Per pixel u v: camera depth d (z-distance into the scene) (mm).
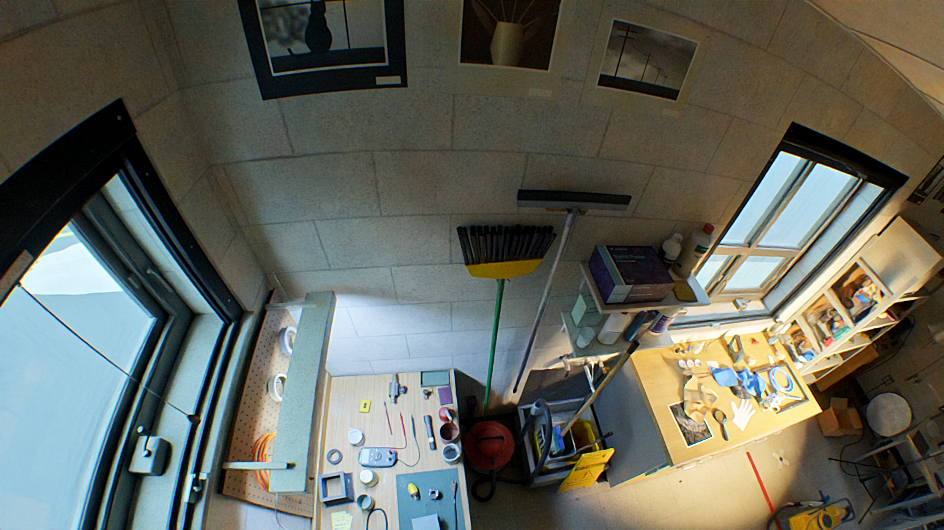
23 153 196
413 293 1178
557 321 1499
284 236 868
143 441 524
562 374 1964
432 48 587
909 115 807
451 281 1167
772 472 2350
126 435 498
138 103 388
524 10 554
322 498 1085
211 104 540
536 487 2136
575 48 632
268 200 767
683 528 2030
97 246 469
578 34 608
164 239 546
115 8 275
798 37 615
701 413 1657
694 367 1859
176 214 548
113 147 354
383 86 625
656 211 1069
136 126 397
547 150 833
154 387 608
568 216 957
